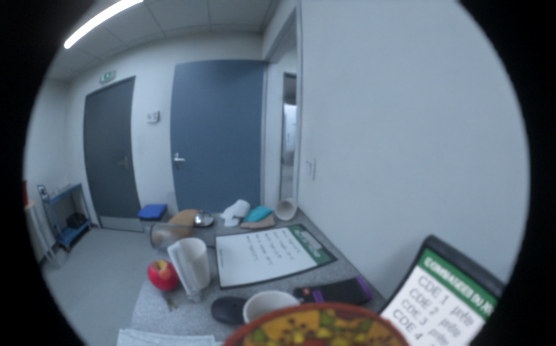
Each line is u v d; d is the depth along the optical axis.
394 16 0.147
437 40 0.092
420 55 0.145
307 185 0.671
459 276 0.054
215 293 0.282
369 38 0.246
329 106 0.475
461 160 0.124
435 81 0.139
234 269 0.362
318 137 0.563
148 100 1.326
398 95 0.229
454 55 0.076
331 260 0.401
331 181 0.500
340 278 0.334
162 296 0.231
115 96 1.127
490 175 0.070
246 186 1.698
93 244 1.039
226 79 1.362
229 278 0.330
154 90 1.317
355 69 0.329
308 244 0.477
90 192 1.245
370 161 0.335
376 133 0.308
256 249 0.449
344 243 0.430
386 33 0.194
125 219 1.552
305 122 0.654
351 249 0.397
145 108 1.341
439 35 0.081
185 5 0.687
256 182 1.712
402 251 0.235
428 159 0.190
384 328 0.064
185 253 0.310
